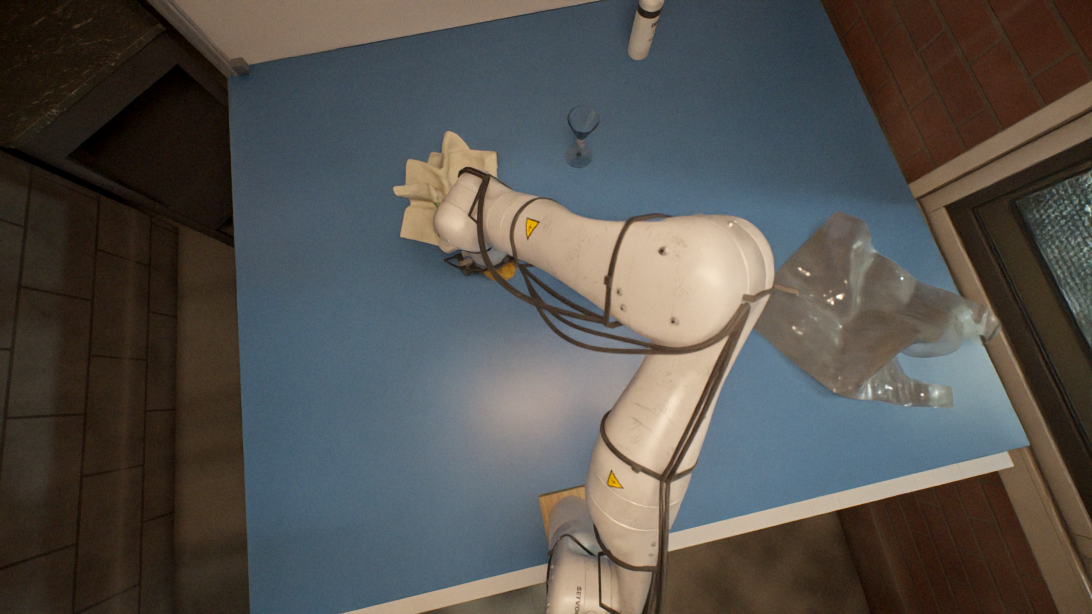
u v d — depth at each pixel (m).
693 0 1.031
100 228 1.403
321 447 0.786
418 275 0.866
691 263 0.231
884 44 0.954
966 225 0.880
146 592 1.323
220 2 0.845
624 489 0.330
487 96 0.969
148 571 1.342
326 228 0.892
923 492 1.084
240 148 0.940
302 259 0.876
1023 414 0.835
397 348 0.830
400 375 0.817
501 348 0.829
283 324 0.843
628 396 0.355
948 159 0.865
